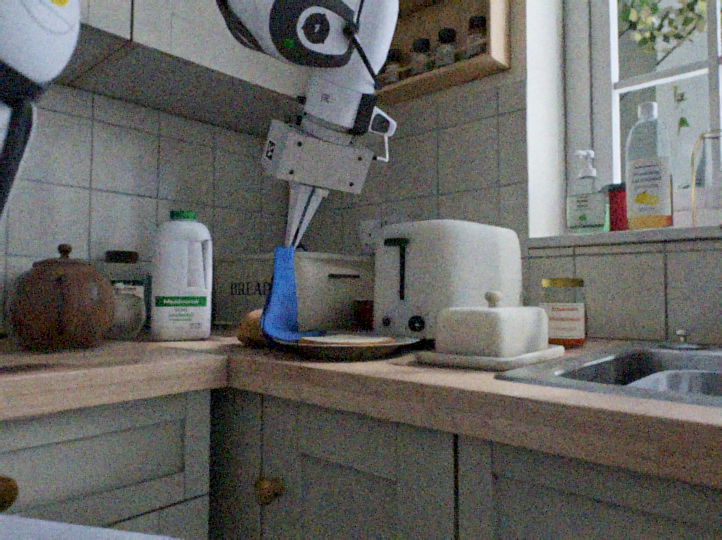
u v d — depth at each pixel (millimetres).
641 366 758
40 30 259
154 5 967
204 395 715
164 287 893
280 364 629
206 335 916
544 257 1057
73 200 1141
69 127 1140
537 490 465
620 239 948
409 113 1295
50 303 726
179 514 683
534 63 1127
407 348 795
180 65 1036
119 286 970
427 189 1251
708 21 1073
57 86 1125
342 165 730
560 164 1214
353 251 1402
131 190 1235
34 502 570
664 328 910
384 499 578
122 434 641
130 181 1234
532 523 467
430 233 779
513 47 1125
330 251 1459
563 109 1237
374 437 581
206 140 1385
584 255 1006
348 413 608
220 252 1405
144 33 951
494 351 584
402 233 812
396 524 566
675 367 758
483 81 1169
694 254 884
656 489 397
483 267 816
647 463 365
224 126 1417
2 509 516
